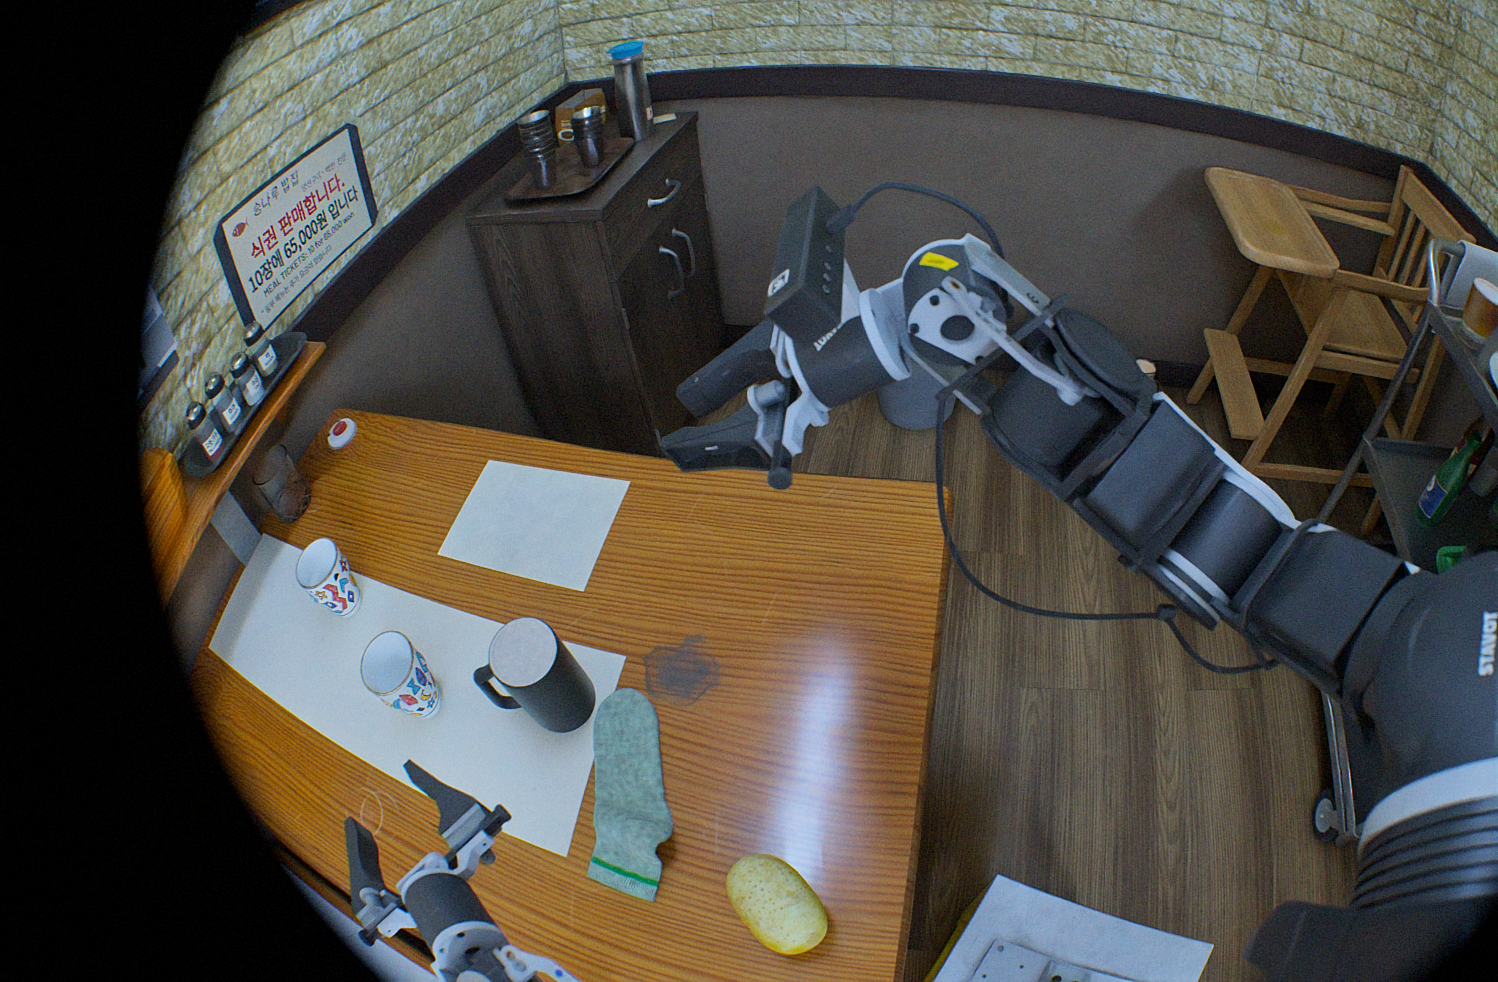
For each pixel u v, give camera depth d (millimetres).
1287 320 1898
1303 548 316
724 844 534
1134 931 653
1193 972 595
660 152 1475
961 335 398
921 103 1623
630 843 501
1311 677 272
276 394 662
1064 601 1567
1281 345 1962
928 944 1001
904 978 947
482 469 851
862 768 599
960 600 1571
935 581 756
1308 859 1046
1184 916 1003
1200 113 1512
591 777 567
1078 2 1392
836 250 386
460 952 238
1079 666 1443
